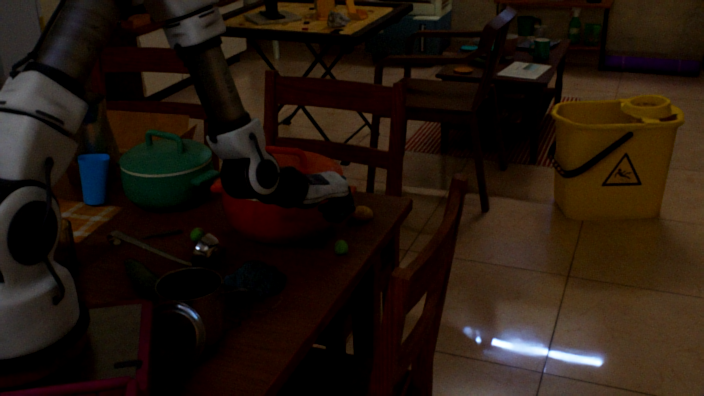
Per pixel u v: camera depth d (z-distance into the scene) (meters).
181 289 1.237
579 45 5.455
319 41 3.509
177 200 1.615
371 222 1.582
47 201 0.913
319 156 1.579
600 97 4.872
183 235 1.544
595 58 5.621
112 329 1.050
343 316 1.824
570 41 4.442
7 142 0.908
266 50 6.156
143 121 2.369
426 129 4.367
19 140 0.906
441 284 1.421
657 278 2.848
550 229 3.224
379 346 1.144
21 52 3.639
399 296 1.101
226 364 1.155
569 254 3.026
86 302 1.321
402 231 3.231
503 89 3.802
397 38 5.585
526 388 2.287
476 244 3.115
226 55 5.571
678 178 3.686
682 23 5.339
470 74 3.838
